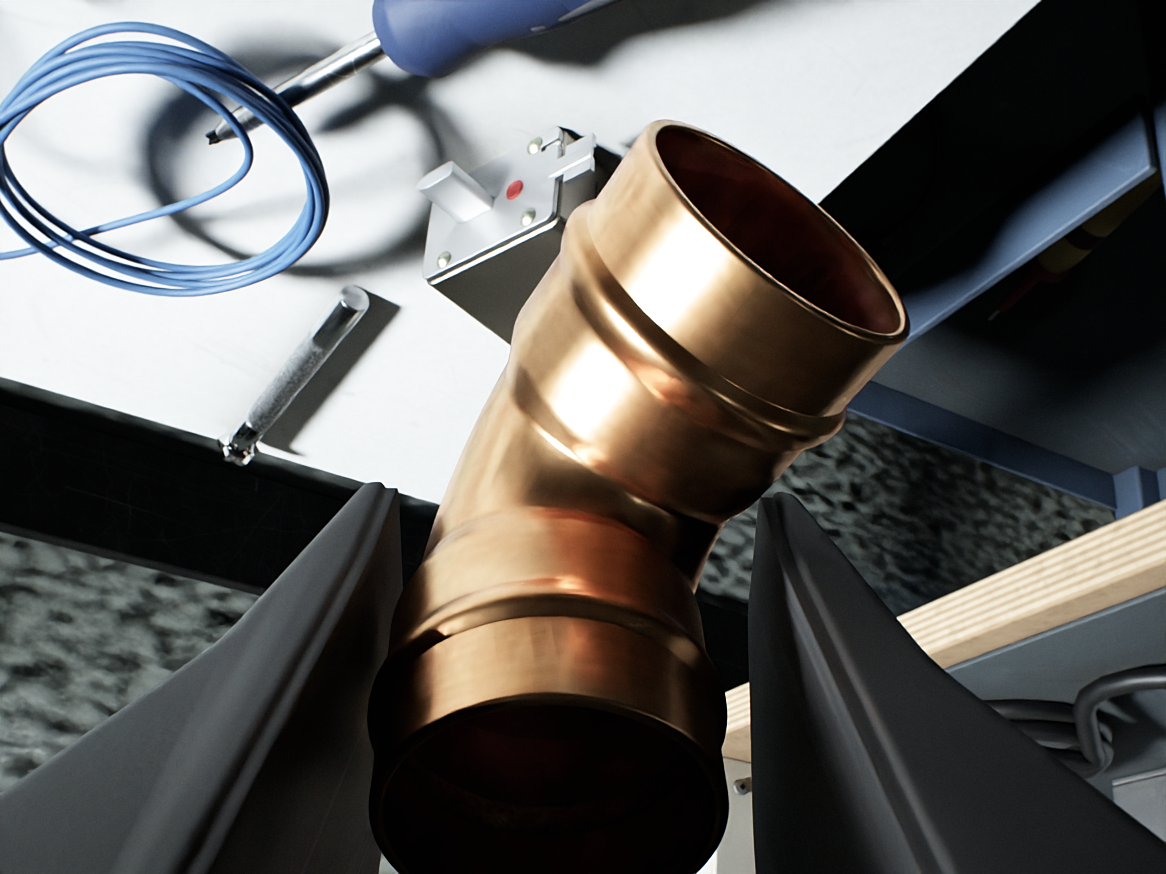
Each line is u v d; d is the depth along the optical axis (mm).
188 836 60
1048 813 63
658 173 82
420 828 90
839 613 82
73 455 692
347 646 85
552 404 90
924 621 407
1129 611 354
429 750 96
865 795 68
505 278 318
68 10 287
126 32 266
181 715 70
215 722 70
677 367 83
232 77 302
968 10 268
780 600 90
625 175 86
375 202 339
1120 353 820
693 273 81
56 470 685
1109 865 59
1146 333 799
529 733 103
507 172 314
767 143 308
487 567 85
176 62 267
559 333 89
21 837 60
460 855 92
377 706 86
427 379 419
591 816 97
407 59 258
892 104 293
